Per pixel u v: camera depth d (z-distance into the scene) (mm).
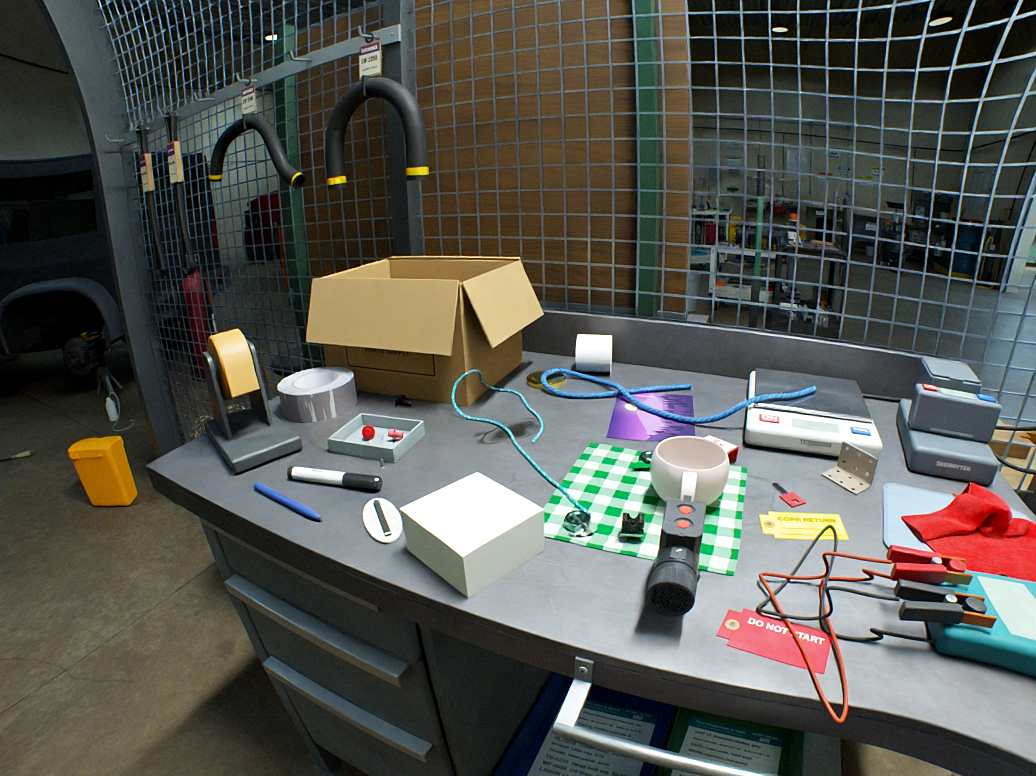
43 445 2715
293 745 1121
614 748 370
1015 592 361
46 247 2920
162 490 696
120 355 4633
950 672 329
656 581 405
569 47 999
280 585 695
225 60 8591
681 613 406
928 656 346
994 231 6927
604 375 989
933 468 593
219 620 1523
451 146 1203
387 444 753
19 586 1572
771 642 394
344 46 1070
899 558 412
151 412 1994
